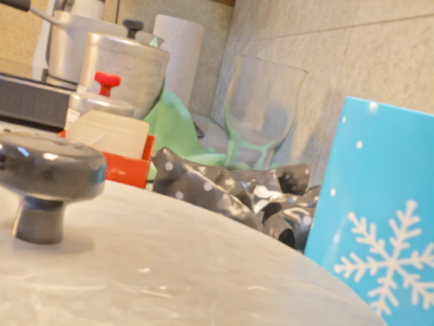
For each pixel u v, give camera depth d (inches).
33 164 4.40
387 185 8.91
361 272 9.15
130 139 14.84
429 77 17.12
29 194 4.45
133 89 23.10
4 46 57.59
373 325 5.20
